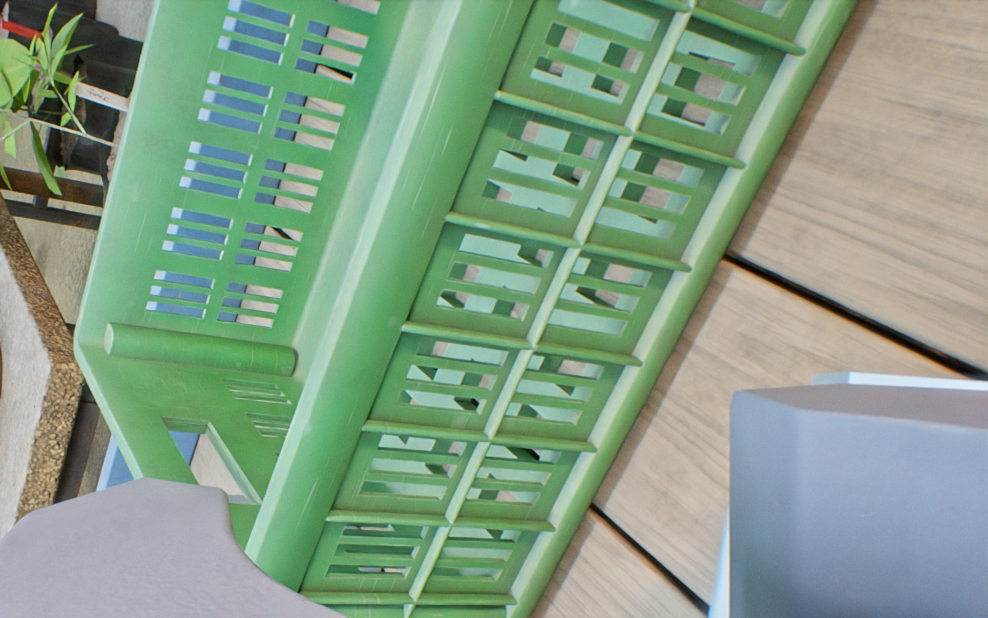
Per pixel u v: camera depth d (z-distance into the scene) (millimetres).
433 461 406
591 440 428
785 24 353
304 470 375
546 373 402
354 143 635
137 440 542
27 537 92
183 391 618
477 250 527
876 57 354
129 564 71
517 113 335
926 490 77
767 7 382
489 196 533
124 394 590
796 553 94
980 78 322
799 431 90
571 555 464
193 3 557
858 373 274
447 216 339
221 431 583
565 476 438
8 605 68
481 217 352
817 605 92
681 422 416
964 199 324
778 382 378
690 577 406
